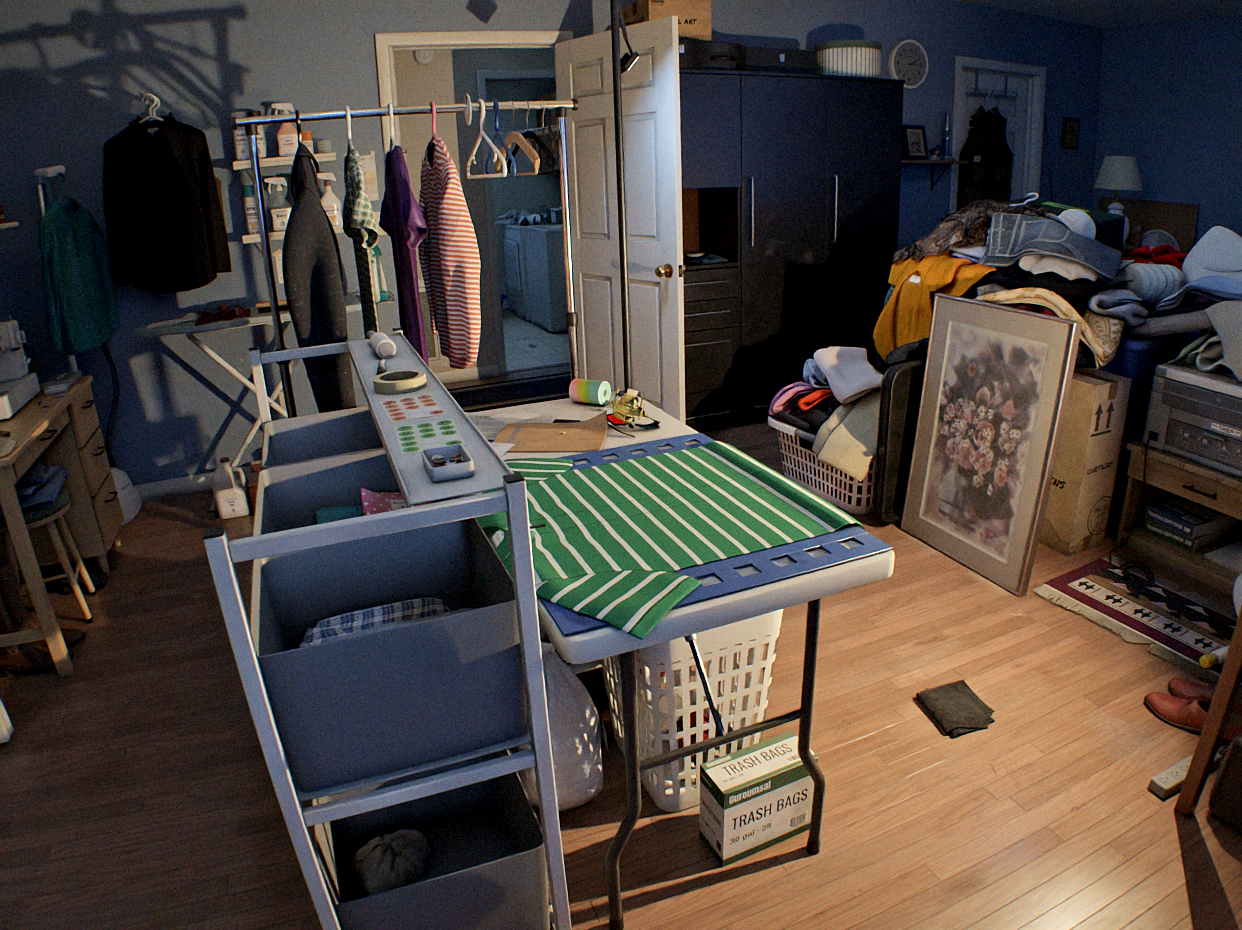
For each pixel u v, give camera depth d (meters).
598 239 3.882
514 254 7.523
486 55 4.945
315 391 2.116
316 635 1.301
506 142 2.367
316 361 2.090
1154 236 4.889
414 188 5.043
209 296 3.511
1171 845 1.523
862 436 3.094
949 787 1.772
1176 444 2.557
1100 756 1.814
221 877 1.563
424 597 1.423
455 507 0.997
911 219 4.934
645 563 1.323
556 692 1.691
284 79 3.345
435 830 1.612
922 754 1.886
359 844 1.560
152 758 1.921
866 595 2.625
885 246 4.346
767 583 1.258
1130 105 5.059
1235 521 2.705
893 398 2.946
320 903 1.096
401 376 1.574
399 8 3.437
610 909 1.438
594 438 1.957
